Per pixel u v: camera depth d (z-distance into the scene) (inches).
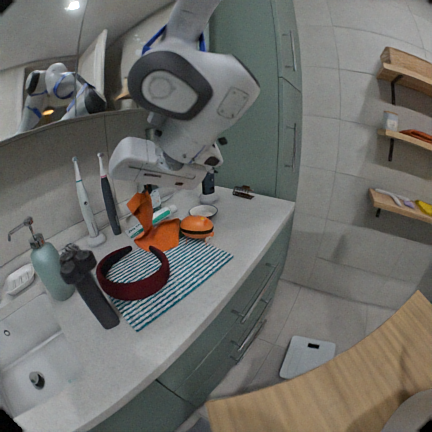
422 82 13.04
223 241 19.24
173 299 12.51
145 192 15.93
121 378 6.65
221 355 18.36
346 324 37.94
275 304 48.56
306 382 5.55
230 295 13.83
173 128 10.49
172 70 6.70
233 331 19.16
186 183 16.14
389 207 26.04
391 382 3.54
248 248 18.07
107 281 11.61
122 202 24.04
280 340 37.95
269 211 24.93
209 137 11.02
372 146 30.40
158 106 8.11
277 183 30.21
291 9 22.20
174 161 13.75
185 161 12.07
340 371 5.54
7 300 8.28
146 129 24.45
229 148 32.47
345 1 15.50
